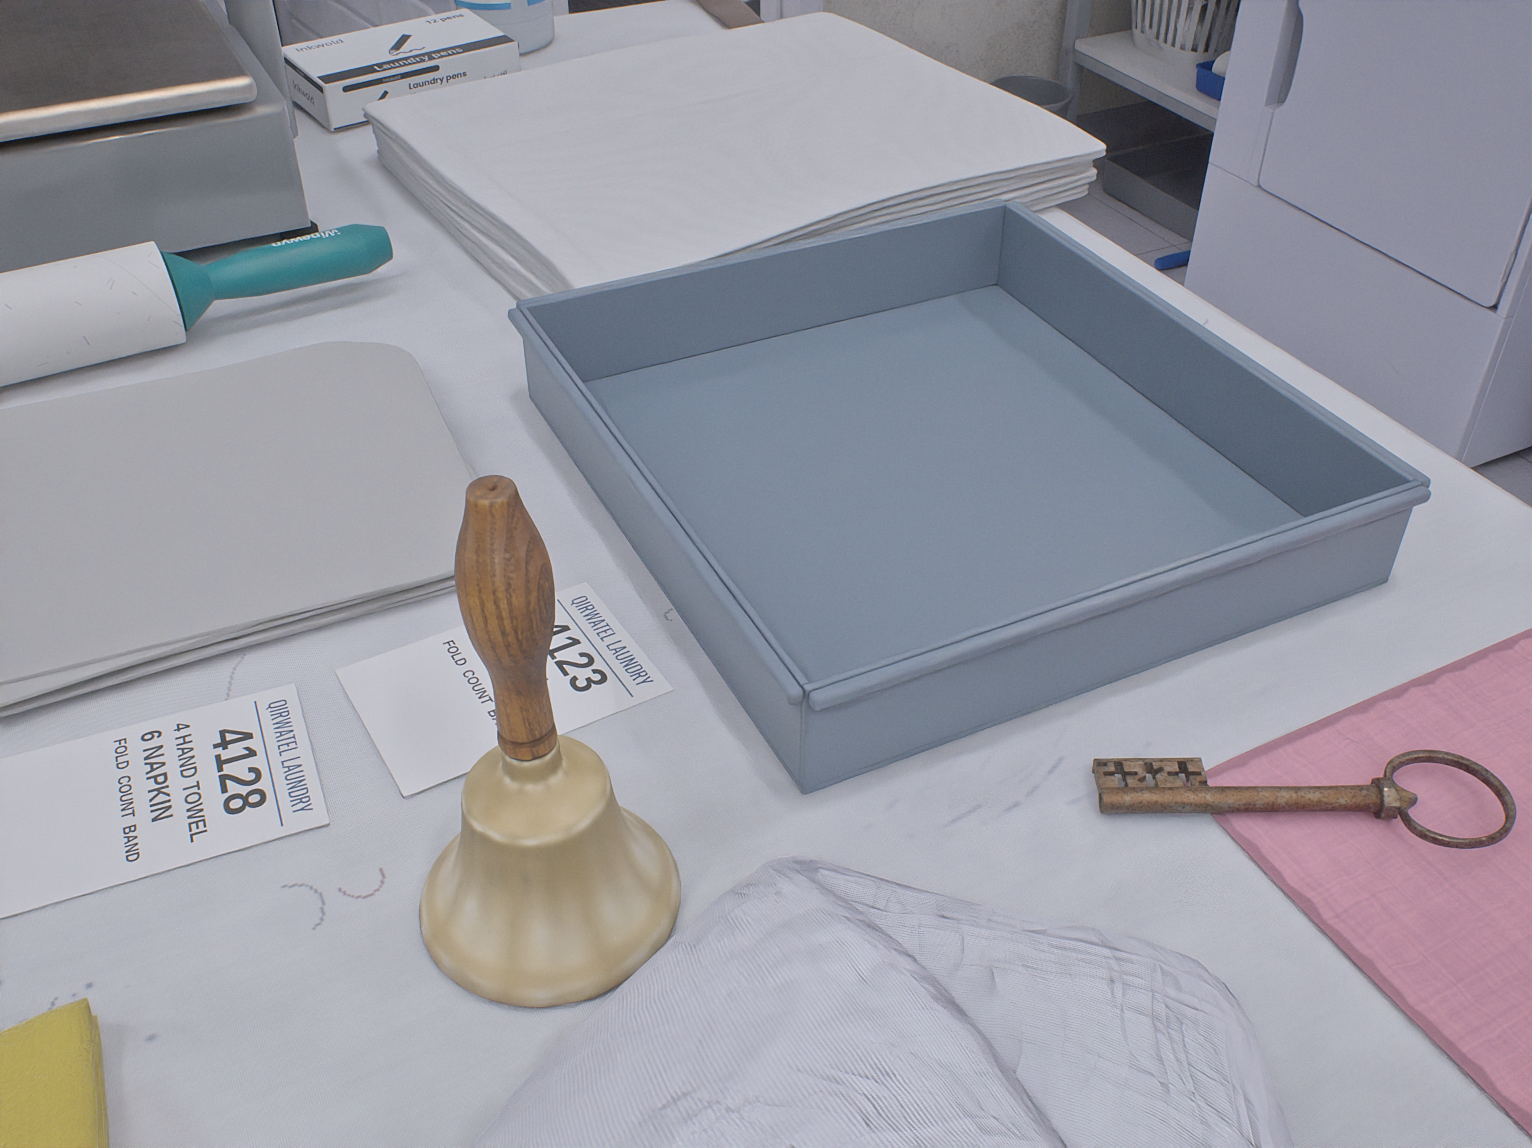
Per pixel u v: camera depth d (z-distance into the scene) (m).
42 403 0.670
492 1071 0.415
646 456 0.657
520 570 0.369
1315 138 2.154
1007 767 0.512
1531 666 0.551
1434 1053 0.422
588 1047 0.346
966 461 0.655
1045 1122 0.304
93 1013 0.429
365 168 0.921
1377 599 0.586
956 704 0.507
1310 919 0.459
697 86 0.930
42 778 0.502
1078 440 0.669
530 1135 0.323
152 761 0.508
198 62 0.766
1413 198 2.028
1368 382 2.201
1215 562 0.521
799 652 0.552
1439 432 2.107
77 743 0.515
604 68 0.954
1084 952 0.366
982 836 0.486
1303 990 0.438
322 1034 0.424
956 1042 0.310
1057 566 0.595
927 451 0.661
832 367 0.720
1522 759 0.512
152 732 0.520
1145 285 0.801
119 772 0.504
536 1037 0.424
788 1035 0.313
